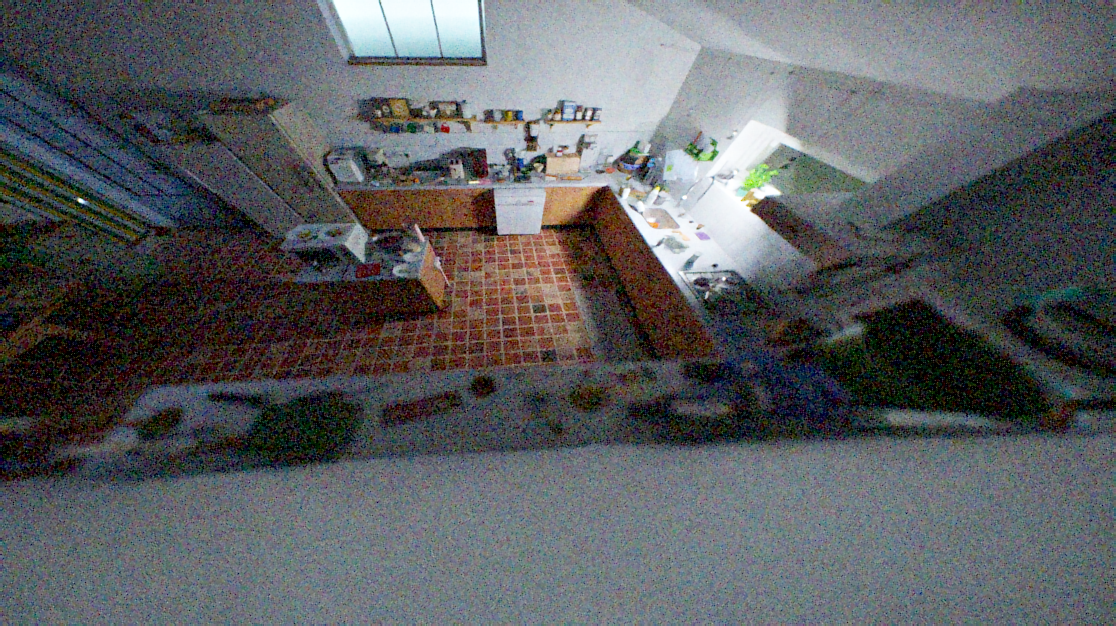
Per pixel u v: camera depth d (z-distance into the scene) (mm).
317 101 2460
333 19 2064
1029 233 904
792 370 511
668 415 525
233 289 2876
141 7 1860
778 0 957
